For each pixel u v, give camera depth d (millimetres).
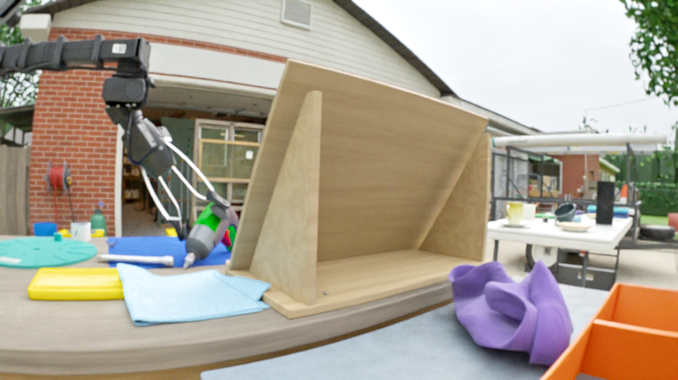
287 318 377
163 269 534
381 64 6314
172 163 570
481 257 618
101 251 598
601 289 1691
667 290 193
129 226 5584
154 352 271
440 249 700
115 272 451
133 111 526
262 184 464
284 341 353
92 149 3584
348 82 438
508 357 298
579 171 11617
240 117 10504
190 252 570
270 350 343
